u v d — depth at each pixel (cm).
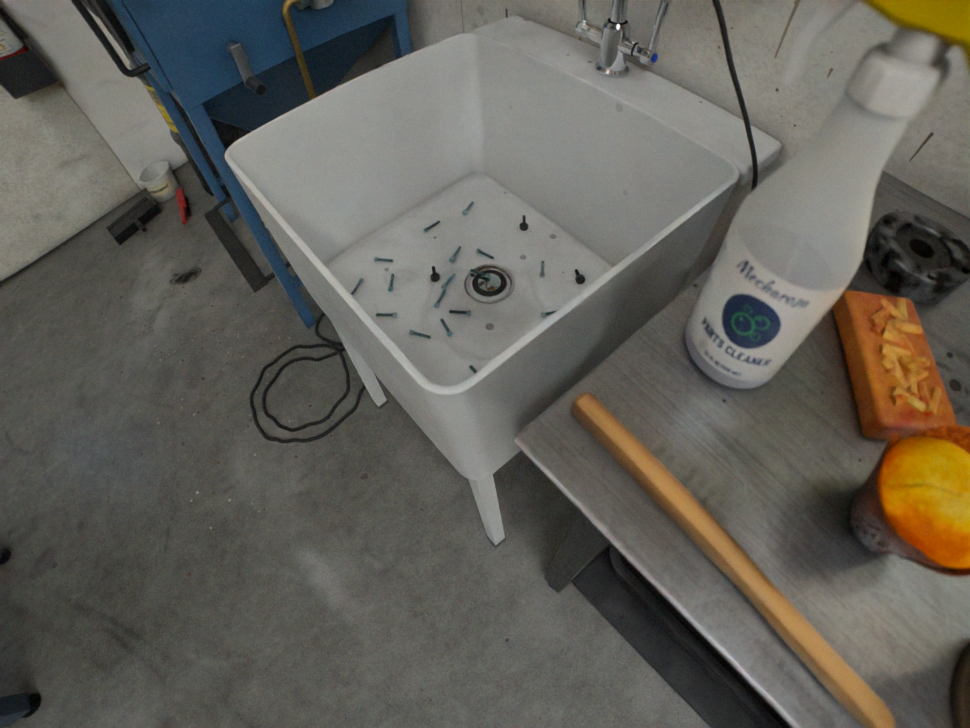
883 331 34.9
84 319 164.9
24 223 172.6
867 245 42.2
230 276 168.2
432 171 94.9
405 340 83.0
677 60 63.8
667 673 82.9
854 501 30.6
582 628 107.7
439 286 88.2
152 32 70.6
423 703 101.1
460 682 103.2
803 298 26.4
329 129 74.1
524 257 90.5
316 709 100.7
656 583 30.5
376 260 91.4
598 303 50.7
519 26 77.8
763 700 78.1
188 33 74.4
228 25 77.9
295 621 111.2
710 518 29.8
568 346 54.1
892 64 17.1
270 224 66.3
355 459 131.7
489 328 83.2
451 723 98.7
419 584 115.0
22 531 124.1
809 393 36.2
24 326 166.2
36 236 178.8
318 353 149.0
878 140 19.3
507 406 54.2
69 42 147.4
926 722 24.7
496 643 107.3
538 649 106.1
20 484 131.9
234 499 127.4
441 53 77.4
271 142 68.9
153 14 69.0
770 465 33.7
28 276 181.1
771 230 25.4
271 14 81.6
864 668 26.3
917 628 27.1
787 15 48.2
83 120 164.8
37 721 99.8
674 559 31.1
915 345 34.4
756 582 27.8
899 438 27.9
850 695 23.9
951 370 36.3
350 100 73.0
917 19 15.9
